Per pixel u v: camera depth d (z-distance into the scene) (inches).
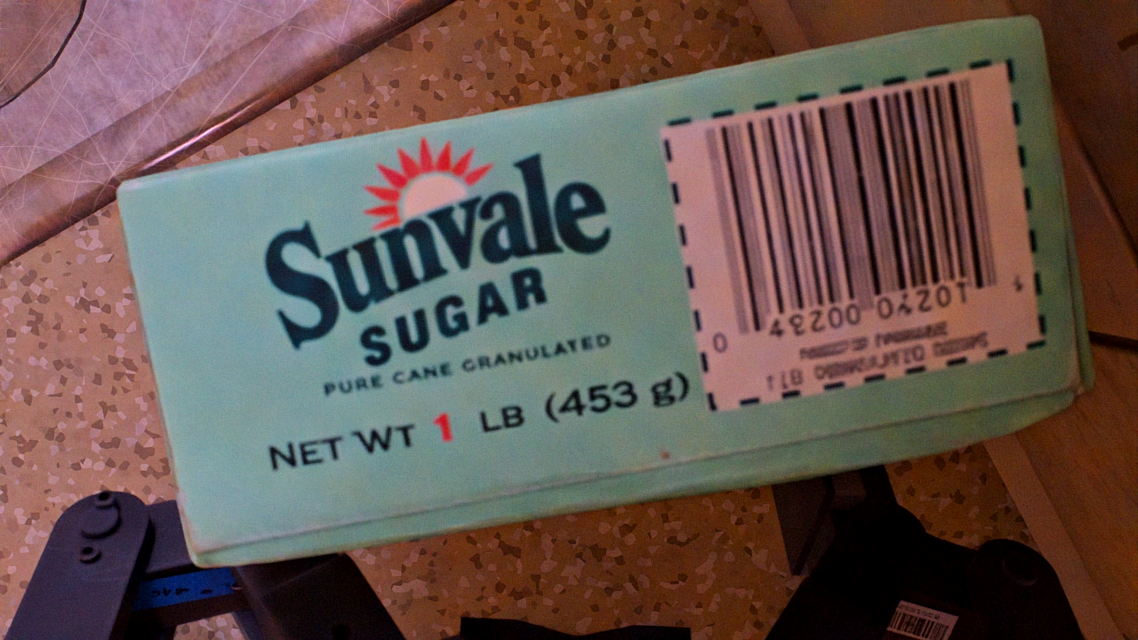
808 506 5.98
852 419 3.48
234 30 10.03
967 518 10.52
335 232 3.38
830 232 3.39
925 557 5.57
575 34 10.08
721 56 10.08
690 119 3.34
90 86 10.10
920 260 3.41
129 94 10.10
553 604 10.67
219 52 10.05
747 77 3.35
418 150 3.37
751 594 10.63
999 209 3.40
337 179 3.37
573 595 10.66
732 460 3.51
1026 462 10.21
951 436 3.53
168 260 3.42
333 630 4.39
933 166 3.37
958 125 3.36
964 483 10.49
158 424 10.53
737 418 3.47
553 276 3.39
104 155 10.11
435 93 10.16
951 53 3.33
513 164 3.35
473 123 3.38
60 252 10.37
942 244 3.41
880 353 3.46
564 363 3.43
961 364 3.48
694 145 3.35
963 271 3.43
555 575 10.64
